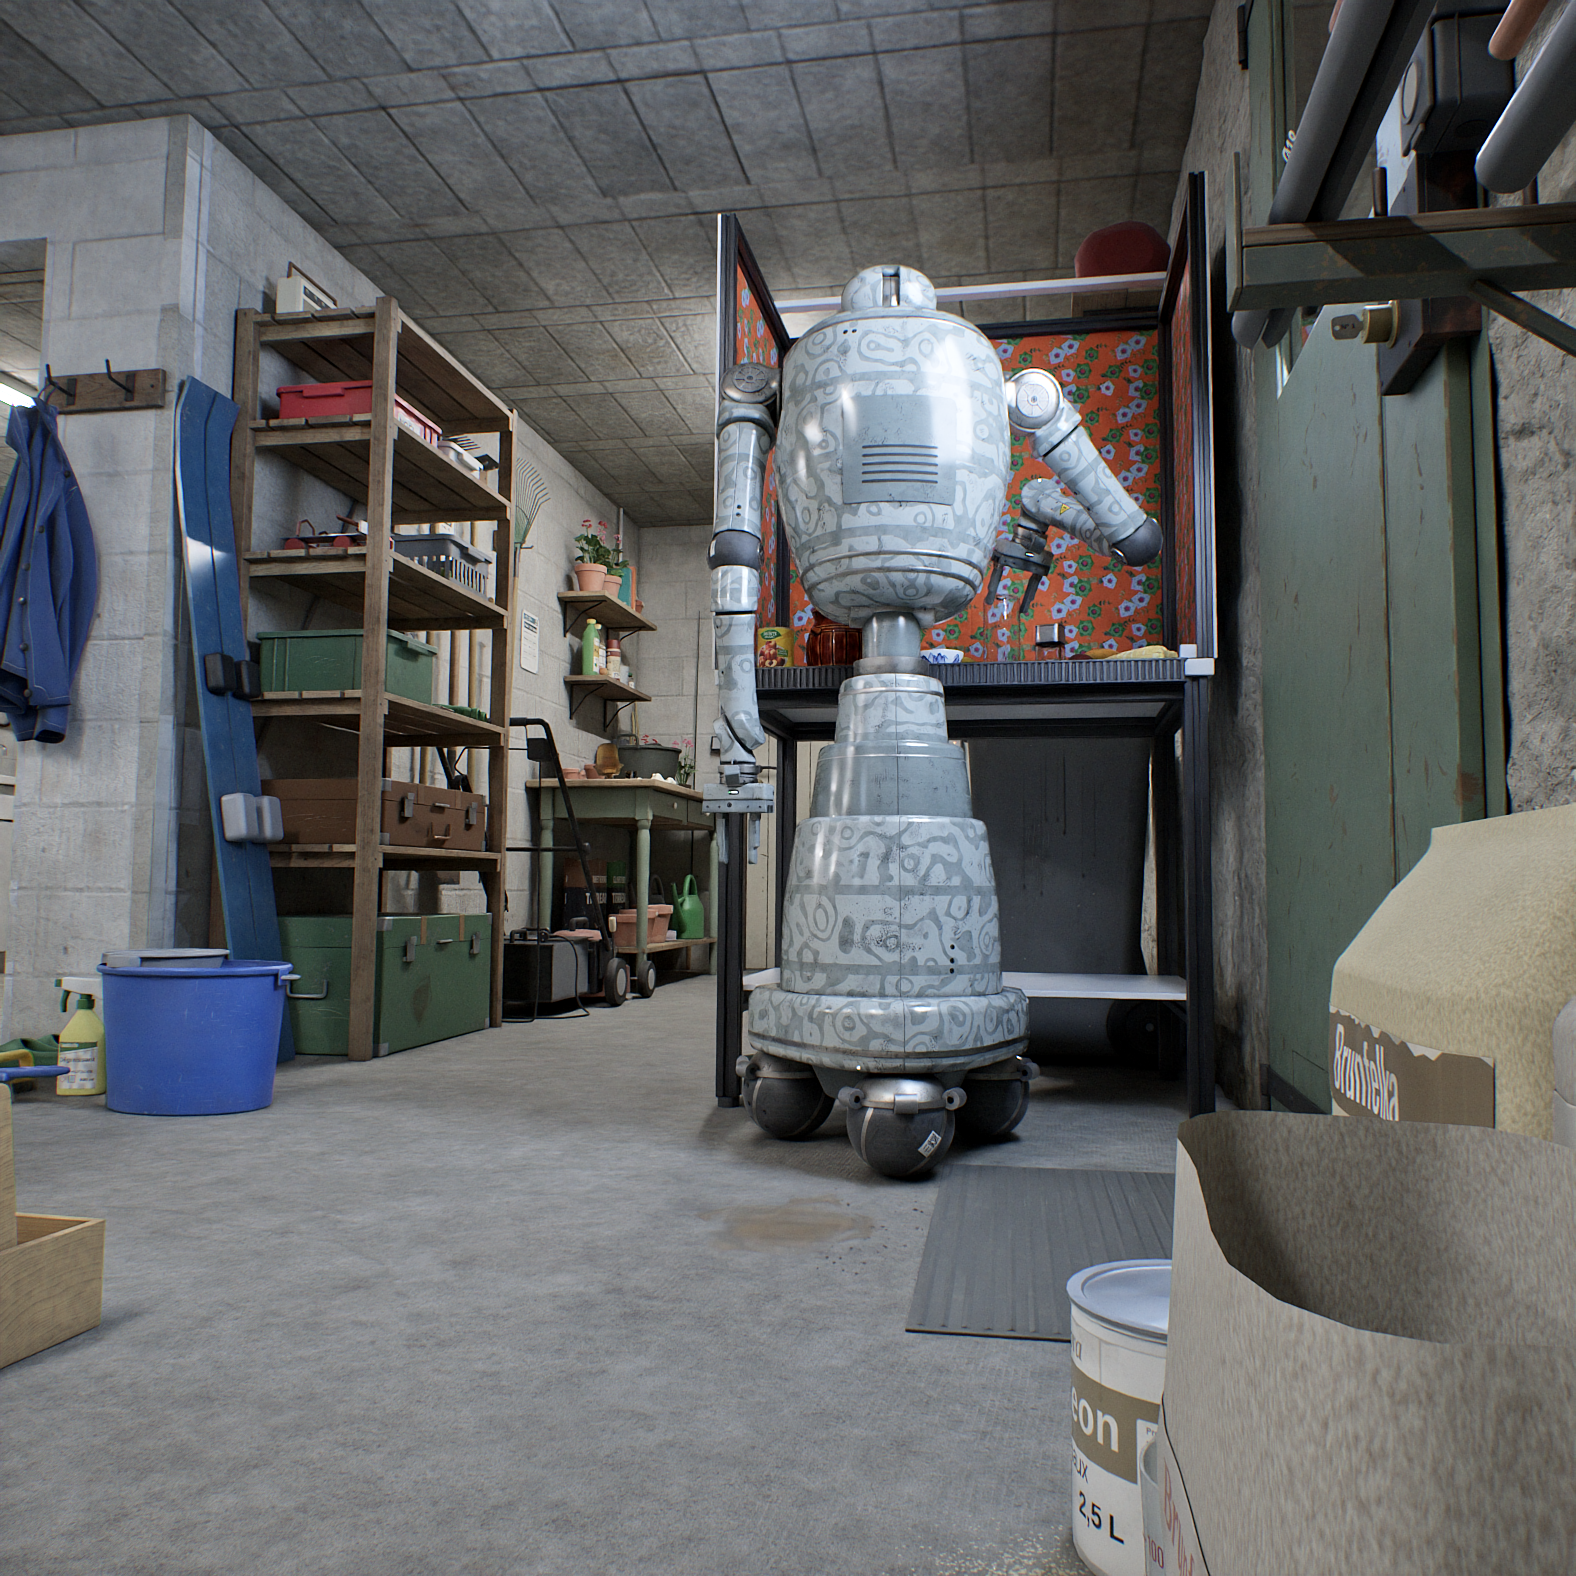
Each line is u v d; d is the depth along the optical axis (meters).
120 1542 0.818
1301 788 1.714
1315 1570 0.248
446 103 3.064
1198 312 2.410
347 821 3.216
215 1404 1.036
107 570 3.051
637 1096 2.578
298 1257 1.447
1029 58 2.880
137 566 3.037
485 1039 3.510
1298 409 1.735
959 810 2.026
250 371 3.260
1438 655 1.145
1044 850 3.098
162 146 3.121
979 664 2.398
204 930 3.154
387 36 2.822
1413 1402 0.237
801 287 3.992
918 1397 1.064
